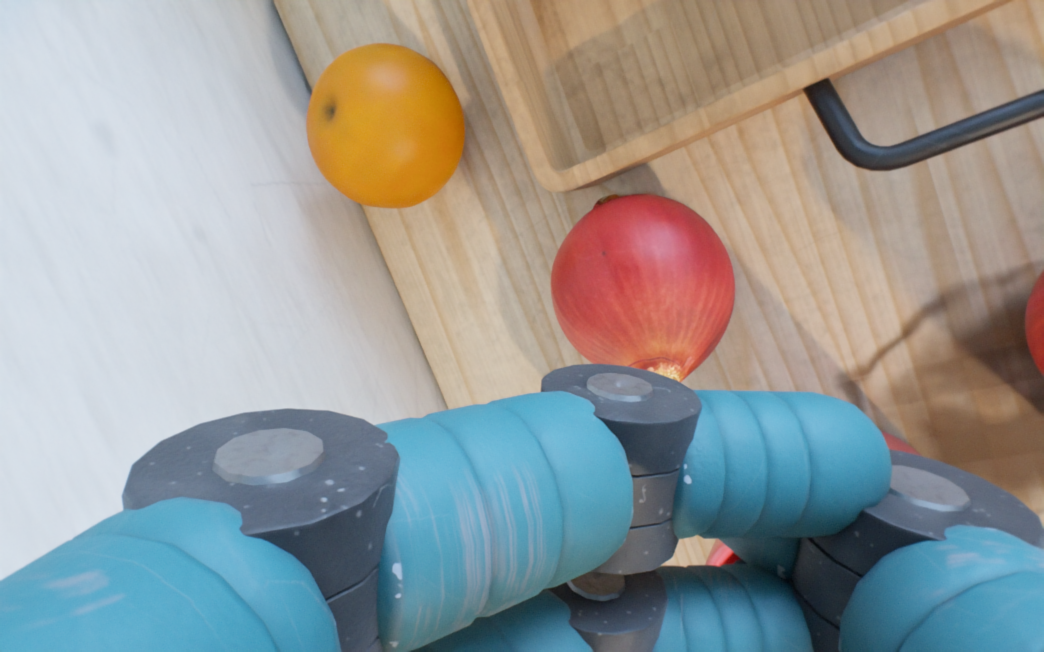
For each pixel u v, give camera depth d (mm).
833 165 230
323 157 248
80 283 193
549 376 62
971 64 206
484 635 56
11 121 189
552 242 285
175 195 232
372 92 232
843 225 234
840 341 247
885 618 52
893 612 52
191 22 265
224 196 253
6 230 179
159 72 243
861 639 54
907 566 53
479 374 323
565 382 60
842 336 246
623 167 221
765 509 57
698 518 56
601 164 222
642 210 213
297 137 303
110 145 215
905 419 244
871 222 230
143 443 195
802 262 244
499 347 313
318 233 296
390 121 234
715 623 63
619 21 239
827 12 211
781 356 258
